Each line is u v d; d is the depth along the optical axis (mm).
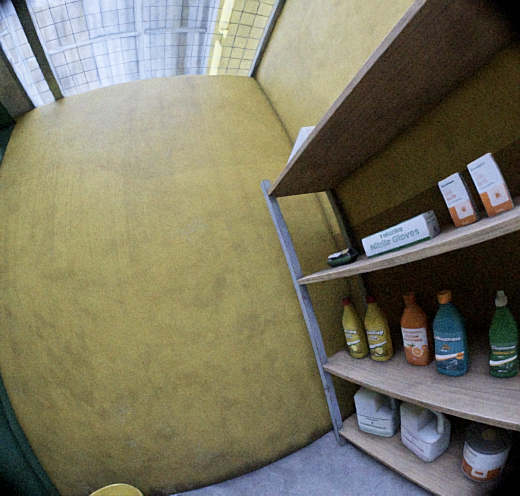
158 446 554
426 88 319
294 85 992
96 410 527
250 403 734
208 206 928
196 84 1147
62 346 564
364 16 416
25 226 617
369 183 775
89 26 1291
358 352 663
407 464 305
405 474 272
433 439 287
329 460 567
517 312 252
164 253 816
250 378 770
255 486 510
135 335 691
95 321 650
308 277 720
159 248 815
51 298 601
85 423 483
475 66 199
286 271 952
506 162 246
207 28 1987
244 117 1158
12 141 646
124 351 656
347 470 469
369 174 761
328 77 752
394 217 698
